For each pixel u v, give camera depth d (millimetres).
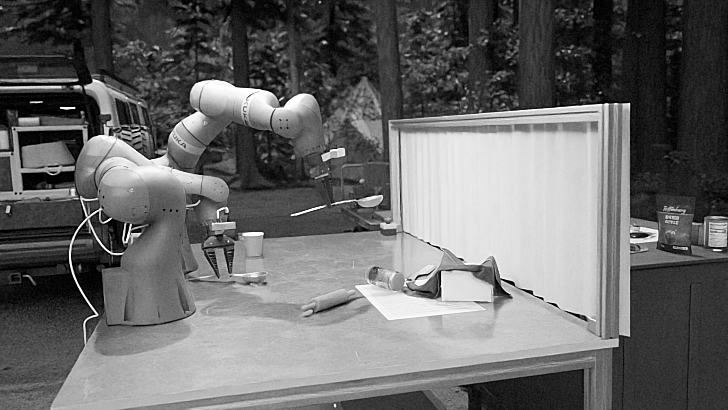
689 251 2143
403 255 2709
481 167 2358
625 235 1579
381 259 2640
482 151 2347
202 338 1688
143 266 1832
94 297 5645
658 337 2061
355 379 1434
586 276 1759
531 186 2022
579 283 1792
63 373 3842
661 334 2062
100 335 1740
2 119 5411
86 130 4783
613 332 1587
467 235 2510
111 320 1826
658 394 2084
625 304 1599
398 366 1456
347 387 1453
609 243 1555
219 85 2264
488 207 2348
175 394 1340
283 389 1406
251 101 2198
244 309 1954
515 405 2558
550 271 1917
